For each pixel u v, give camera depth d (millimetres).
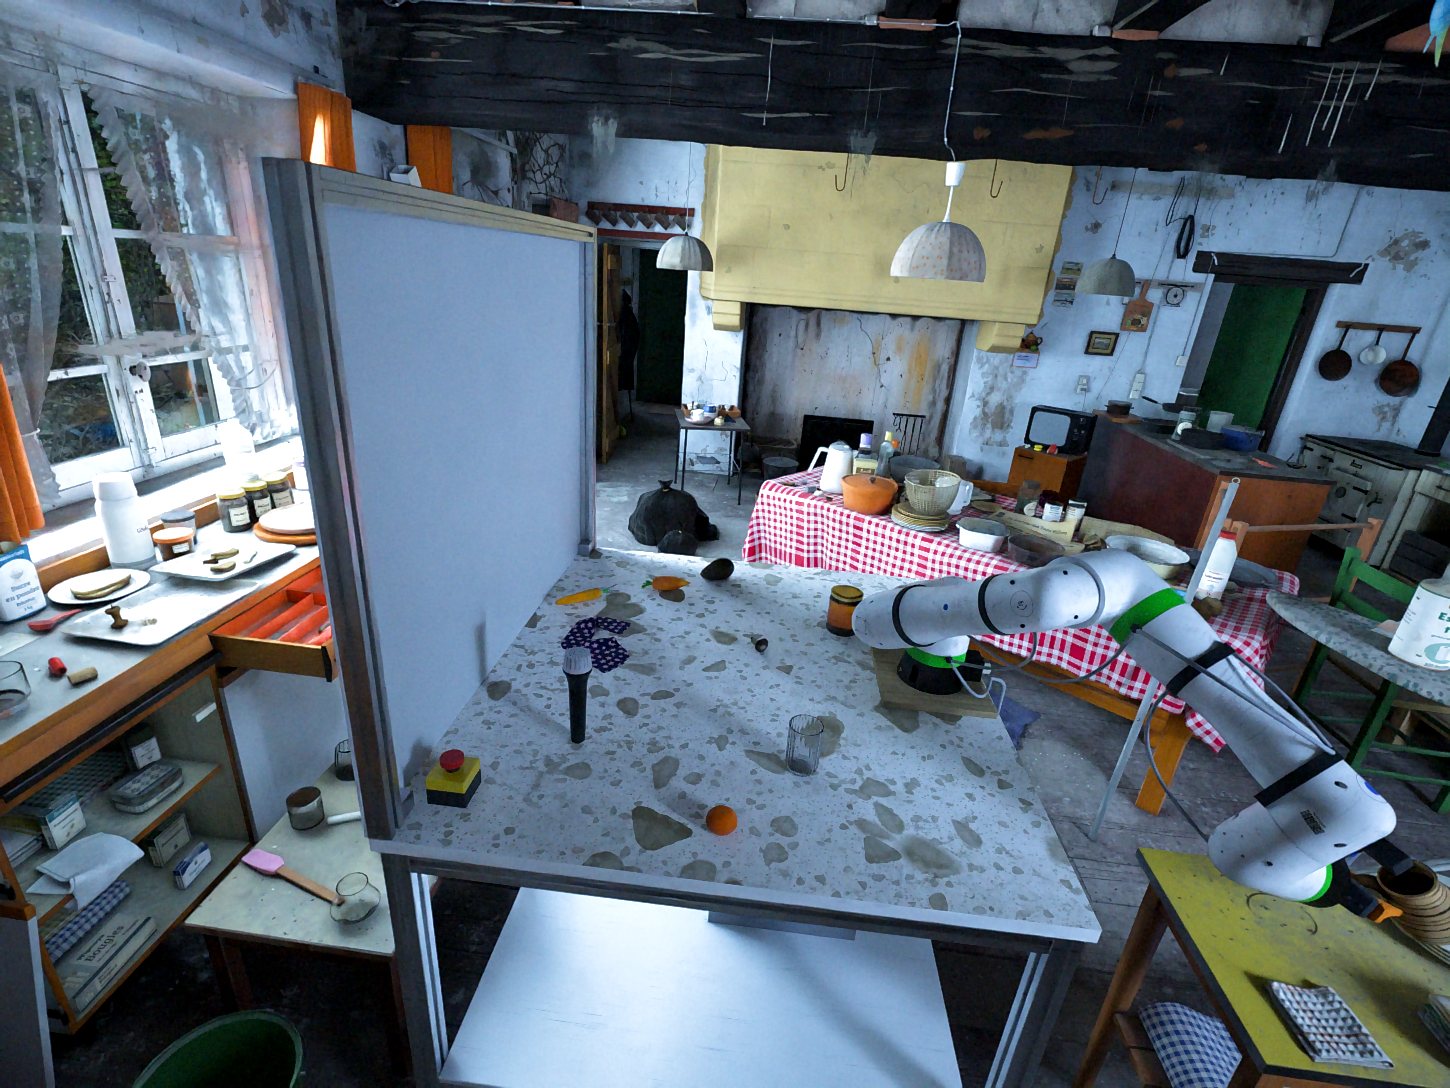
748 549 3465
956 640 1541
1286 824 971
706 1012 1498
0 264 1869
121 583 1791
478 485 1406
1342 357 5331
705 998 1526
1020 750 2814
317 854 1589
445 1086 1351
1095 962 1942
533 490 1742
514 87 2693
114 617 1614
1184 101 2493
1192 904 1281
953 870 1132
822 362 6307
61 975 1509
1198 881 1334
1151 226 5180
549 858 1098
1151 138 2548
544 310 1693
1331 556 5319
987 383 5706
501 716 1425
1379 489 4861
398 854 1131
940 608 1281
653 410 8676
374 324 992
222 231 2507
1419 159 2479
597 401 6268
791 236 5002
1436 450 5001
